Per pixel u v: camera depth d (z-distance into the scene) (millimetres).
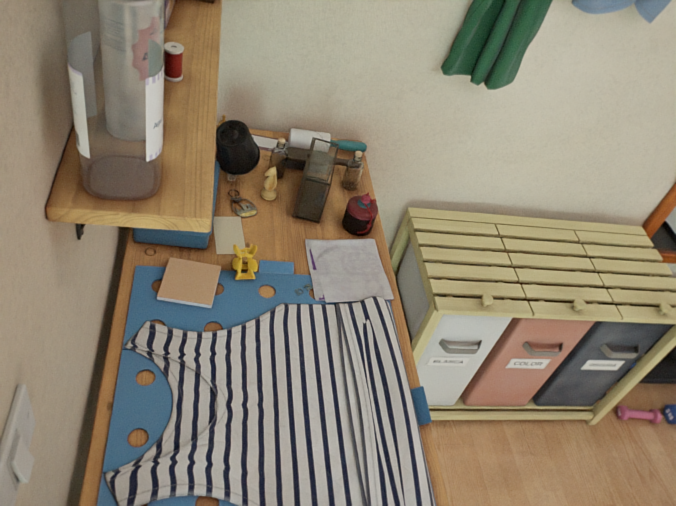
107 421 920
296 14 1368
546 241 1875
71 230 758
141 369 990
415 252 1690
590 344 1775
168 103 787
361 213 1301
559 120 1672
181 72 826
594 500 1897
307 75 1480
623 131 1728
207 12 992
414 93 1554
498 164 1760
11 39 482
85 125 574
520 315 1553
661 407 2225
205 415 955
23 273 559
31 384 615
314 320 1135
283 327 1108
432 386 1842
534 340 1723
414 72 1510
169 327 1052
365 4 1371
